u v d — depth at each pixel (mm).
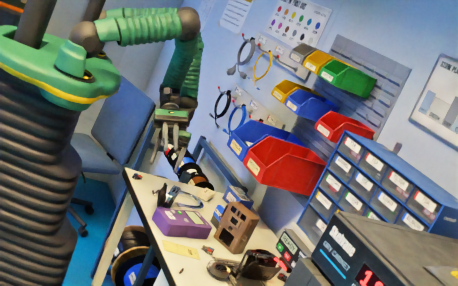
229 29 2847
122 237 2639
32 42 1618
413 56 1640
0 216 1690
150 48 3661
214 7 3108
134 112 3098
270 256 1565
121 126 3154
